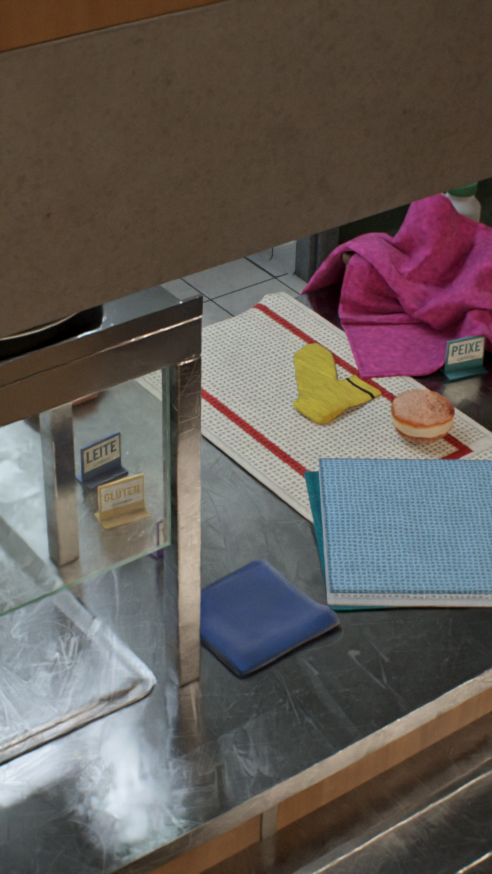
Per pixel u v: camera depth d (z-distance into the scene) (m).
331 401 2.196
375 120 1.313
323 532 1.974
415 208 2.381
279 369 2.294
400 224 4.633
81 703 1.725
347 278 2.392
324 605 1.853
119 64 1.107
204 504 2.030
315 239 4.296
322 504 2.022
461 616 1.856
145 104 1.138
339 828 1.691
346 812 1.711
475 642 1.818
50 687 1.744
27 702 1.724
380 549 1.948
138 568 1.920
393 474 2.075
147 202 1.208
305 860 1.653
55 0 1.031
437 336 2.377
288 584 1.889
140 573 1.913
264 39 1.176
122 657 1.783
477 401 2.242
